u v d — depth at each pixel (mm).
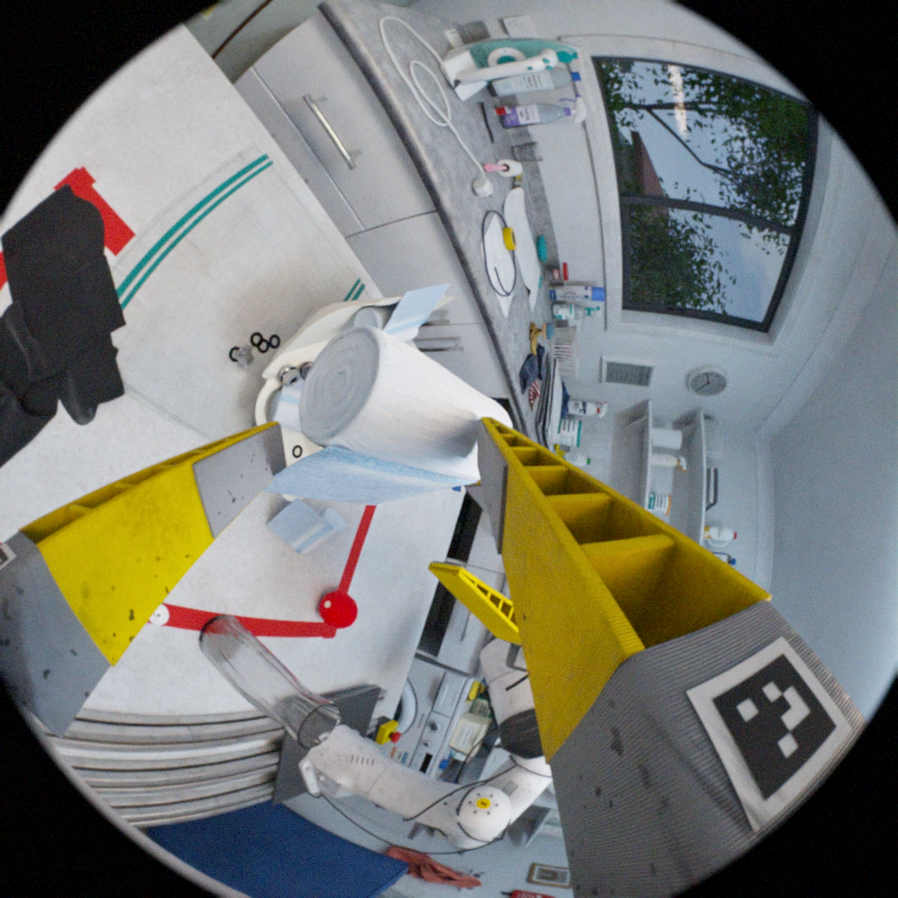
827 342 637
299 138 323
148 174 133
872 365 357
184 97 101
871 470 392
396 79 226
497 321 669
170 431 257
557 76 411
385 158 365
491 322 665
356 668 591
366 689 608
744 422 1450
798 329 733
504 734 243
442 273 596
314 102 236
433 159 353
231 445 79
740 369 1144
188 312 249
